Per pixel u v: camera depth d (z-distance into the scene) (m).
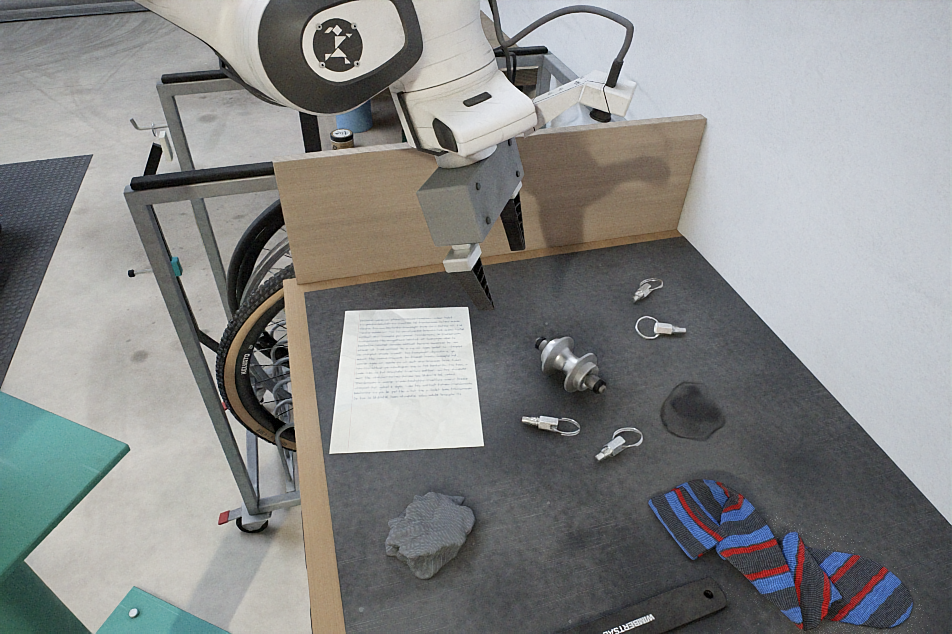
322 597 0.555
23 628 0.780
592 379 0.716
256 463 1.500
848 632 0.535
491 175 0.520
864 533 0.609
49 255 2.337
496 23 0.477
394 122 2.904
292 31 0.387
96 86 3.637
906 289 0.633
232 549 1.466
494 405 0.727
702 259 0.961
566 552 0.590
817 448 0.688
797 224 0.768
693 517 0.613
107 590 1.380
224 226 2.515
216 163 2.923
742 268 0.886
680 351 0.803
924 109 0.581
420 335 0.814
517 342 0.810
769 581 0.553
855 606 0.549
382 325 0.827
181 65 3.918
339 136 2.600
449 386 0.747
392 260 0.915
